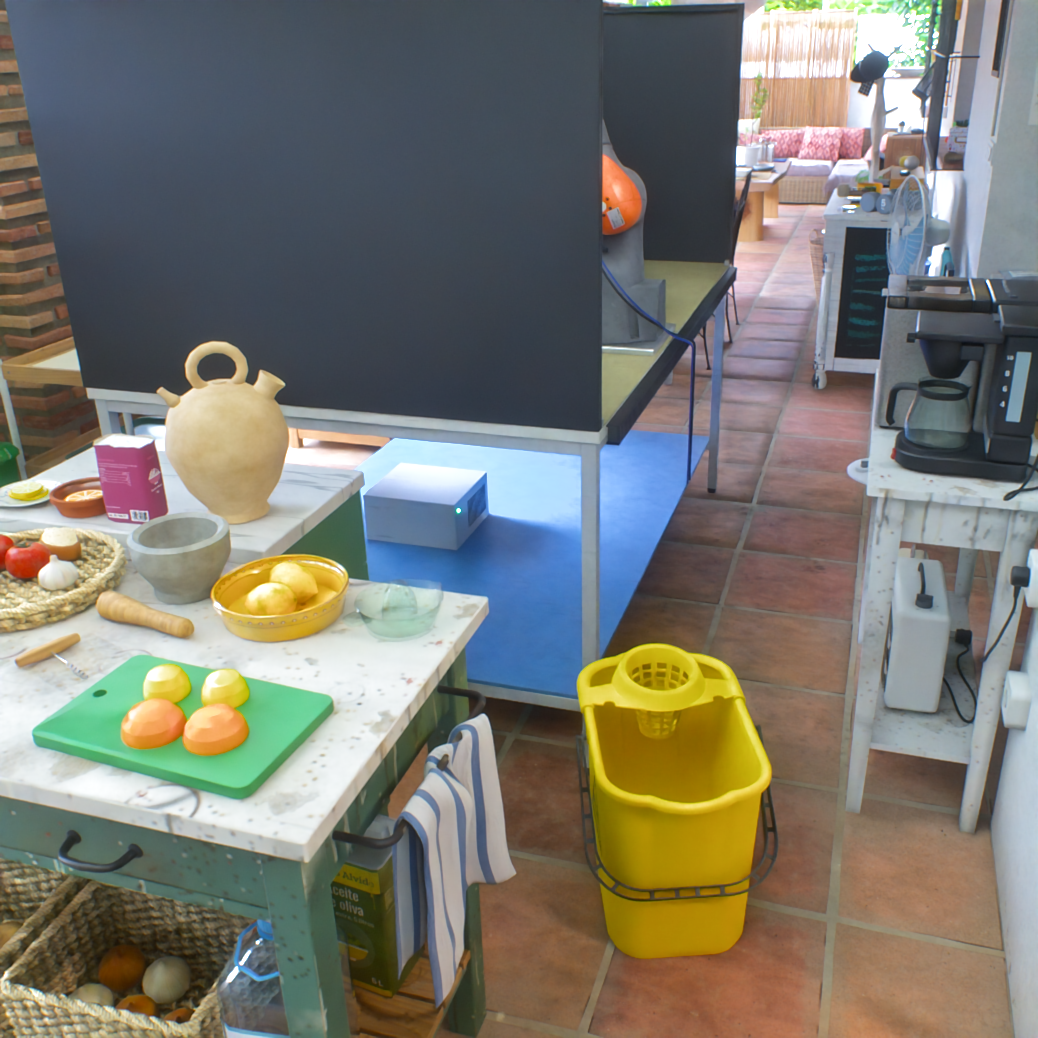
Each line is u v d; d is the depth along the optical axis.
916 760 2.621
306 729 1.285
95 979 1.755
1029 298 2.226
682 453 3.978
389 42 2.014
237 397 1.755
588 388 2.171
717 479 4.332
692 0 11.123
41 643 1.513
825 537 3.811
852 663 3.038
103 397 2.567
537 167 2.023
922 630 2.365
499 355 2.202
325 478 2.024
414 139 2.074
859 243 5.099
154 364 2.475
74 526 1.841
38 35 2.229
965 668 2.638
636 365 2.660
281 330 2.336
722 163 3.738
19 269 3.199
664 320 2.884
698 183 3.789
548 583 3.034
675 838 1.901
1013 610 2.057
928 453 2.145
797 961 2.055
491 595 2.973
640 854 1.936
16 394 3.385
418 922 1.405
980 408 2.313
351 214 2.177
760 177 9.353
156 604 1.614
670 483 3.708
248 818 1.160
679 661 2.222
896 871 2.273
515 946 2.102
